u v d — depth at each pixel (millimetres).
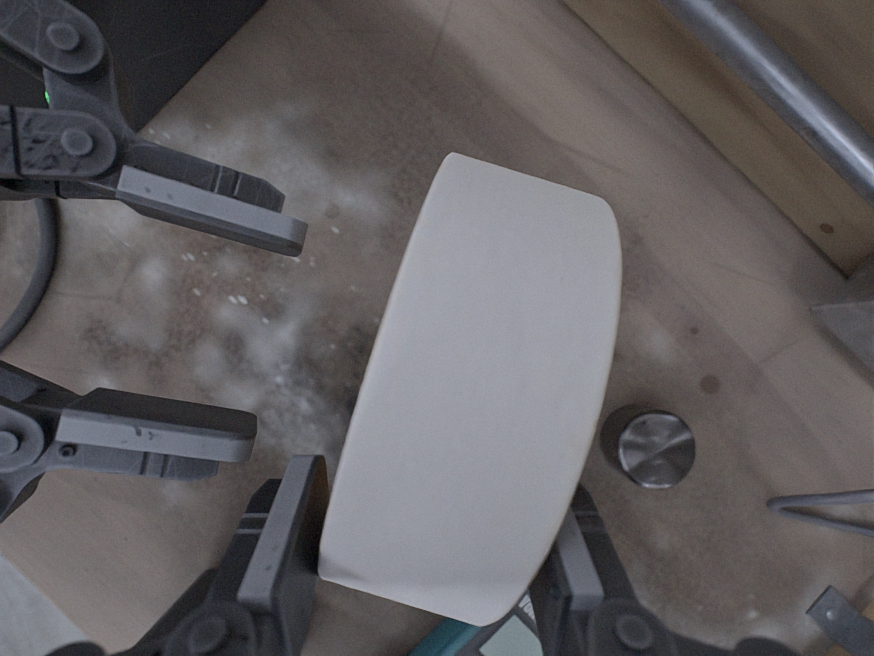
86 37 85
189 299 281
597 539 87
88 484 276
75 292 279
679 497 285
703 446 286
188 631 66
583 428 72
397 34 289
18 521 274
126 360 279
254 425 110
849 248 275
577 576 75
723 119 272
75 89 89
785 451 288
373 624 278
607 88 292
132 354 279
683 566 284
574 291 78
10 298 278
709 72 256
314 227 284
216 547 277
